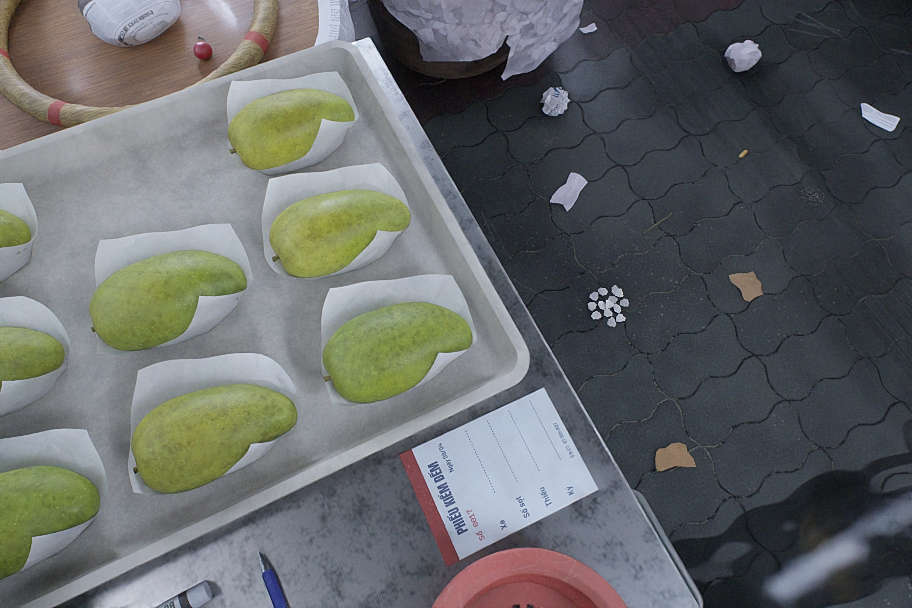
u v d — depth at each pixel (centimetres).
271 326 59.4
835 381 136.5
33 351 52.0
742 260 148.1
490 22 135.0
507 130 161.8
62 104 81.9
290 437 55.3
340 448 54.6
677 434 130.9
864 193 156.7
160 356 58.0
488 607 49.8
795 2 183.3
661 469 127.7
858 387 136.1
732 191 155.9
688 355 138.1
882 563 121.8
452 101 165.2
